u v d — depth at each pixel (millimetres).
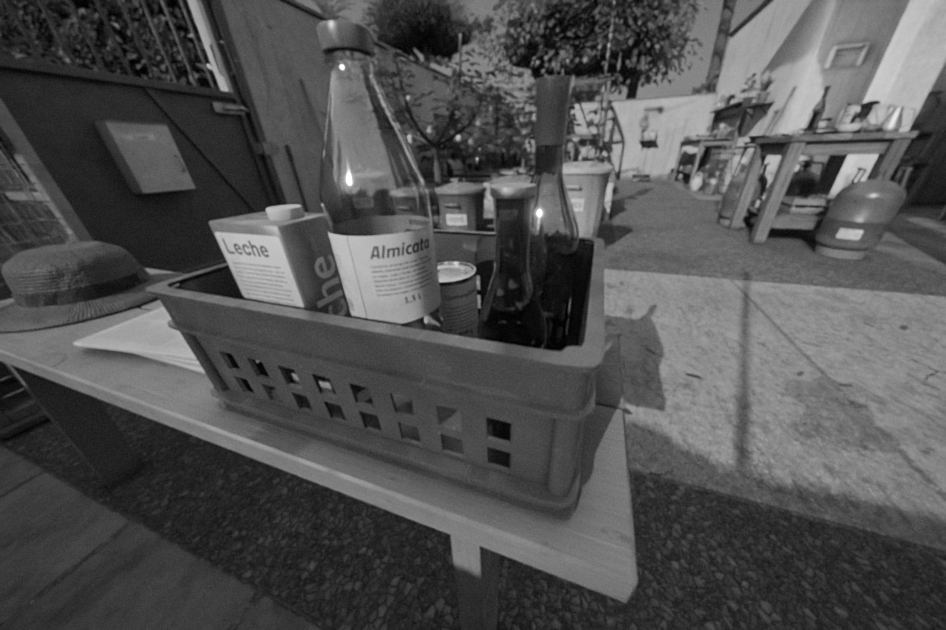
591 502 238
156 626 508
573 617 504
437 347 180
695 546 589
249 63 2054
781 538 597
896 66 2251
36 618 521
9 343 479
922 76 2208
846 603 510
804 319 1345
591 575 205
